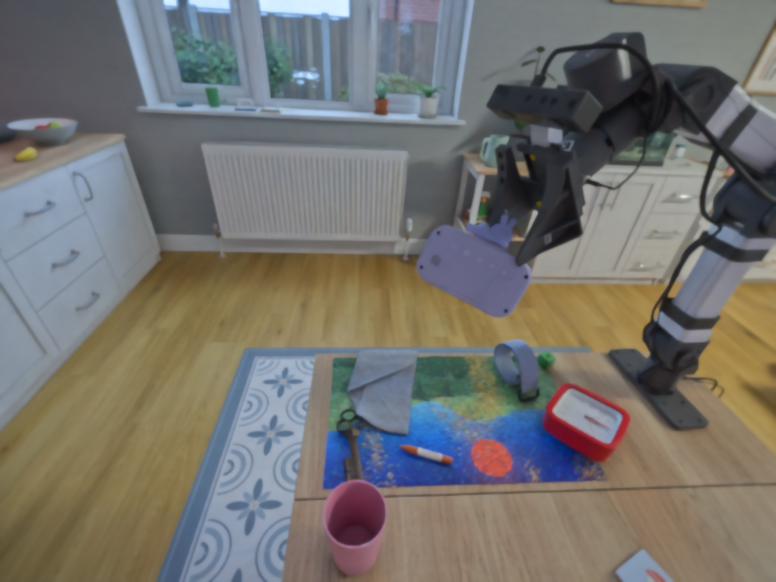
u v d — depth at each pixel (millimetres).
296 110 2242
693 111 363
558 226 415
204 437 1420
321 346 1872
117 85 2041
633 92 400
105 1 1837
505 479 563
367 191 2327
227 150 2142
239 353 1803
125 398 1552
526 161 449
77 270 1734
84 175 1784
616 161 2071
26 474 1272
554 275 2416
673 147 2410
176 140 2217
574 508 532
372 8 2051
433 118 2233
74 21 1874
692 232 2332
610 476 576
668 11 1991
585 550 488
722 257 550
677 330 625
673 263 2472
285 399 1586
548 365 753
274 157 2180
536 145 403
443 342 1942
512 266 444
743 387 1777
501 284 450
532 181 447
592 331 2080
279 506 1224
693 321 601
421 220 2602
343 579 449
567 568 470
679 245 2339
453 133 2284
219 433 1436
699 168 2124
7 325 1400
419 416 649
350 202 2369
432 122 2199
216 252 2619
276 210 2369
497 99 404
